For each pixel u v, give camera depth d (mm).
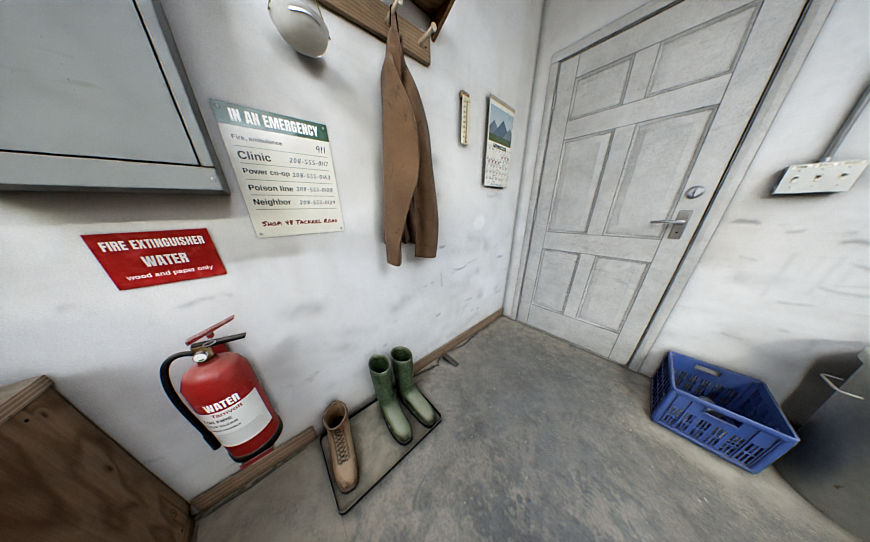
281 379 750
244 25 454
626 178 1079
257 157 534
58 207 368
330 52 573
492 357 1430
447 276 1252
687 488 713
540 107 1294
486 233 1410
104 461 461
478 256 1425
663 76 888
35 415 376
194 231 495
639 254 1112
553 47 1157
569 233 1364
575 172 1248
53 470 375
